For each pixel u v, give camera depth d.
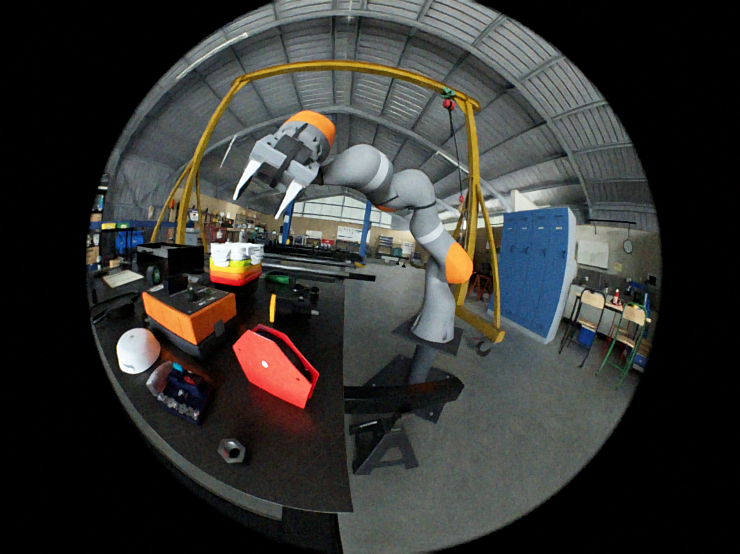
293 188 0.161
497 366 0.993
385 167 0.380
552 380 0.614
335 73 1.740
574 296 1.723
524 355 1.085
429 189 0.500
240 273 0.362
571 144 0.839
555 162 1.571
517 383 0.737
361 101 2.759
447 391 0.361
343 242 11.288
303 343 0.303
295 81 1.680
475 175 1.454
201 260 0.601
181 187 2.754
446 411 0.629
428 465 0.317
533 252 1.599
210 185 4.432
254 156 0.126
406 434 0.361
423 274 6.769
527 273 1.690
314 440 0.111
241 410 0.111
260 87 1.461
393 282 4.129
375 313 1.991
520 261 1.833
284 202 0.142
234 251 0.341
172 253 0.372
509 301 1.965
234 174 4.807
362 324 1.646
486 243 5.557
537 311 1.435
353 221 12.088
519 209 2.229
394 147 4.519
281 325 0.348
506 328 1.784
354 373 0.919
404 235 12.567
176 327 0.127
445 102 1.259
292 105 2.519
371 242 12.278
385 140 4.291
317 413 0.152
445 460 0.328
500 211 5.055
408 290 3.477
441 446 0.410
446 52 0.776
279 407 0.142
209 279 0.454
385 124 3.188
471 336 1.567
